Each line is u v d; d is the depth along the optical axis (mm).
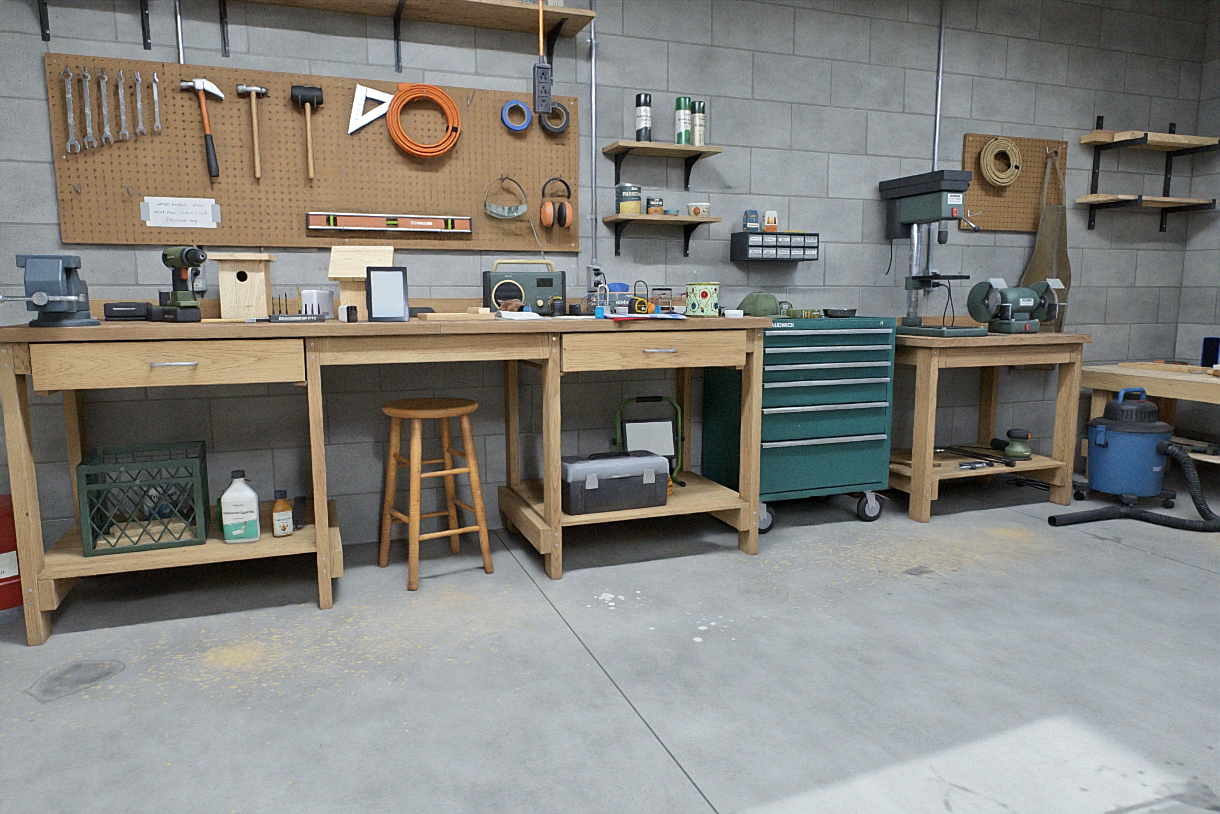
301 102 2913
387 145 3082
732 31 3528
